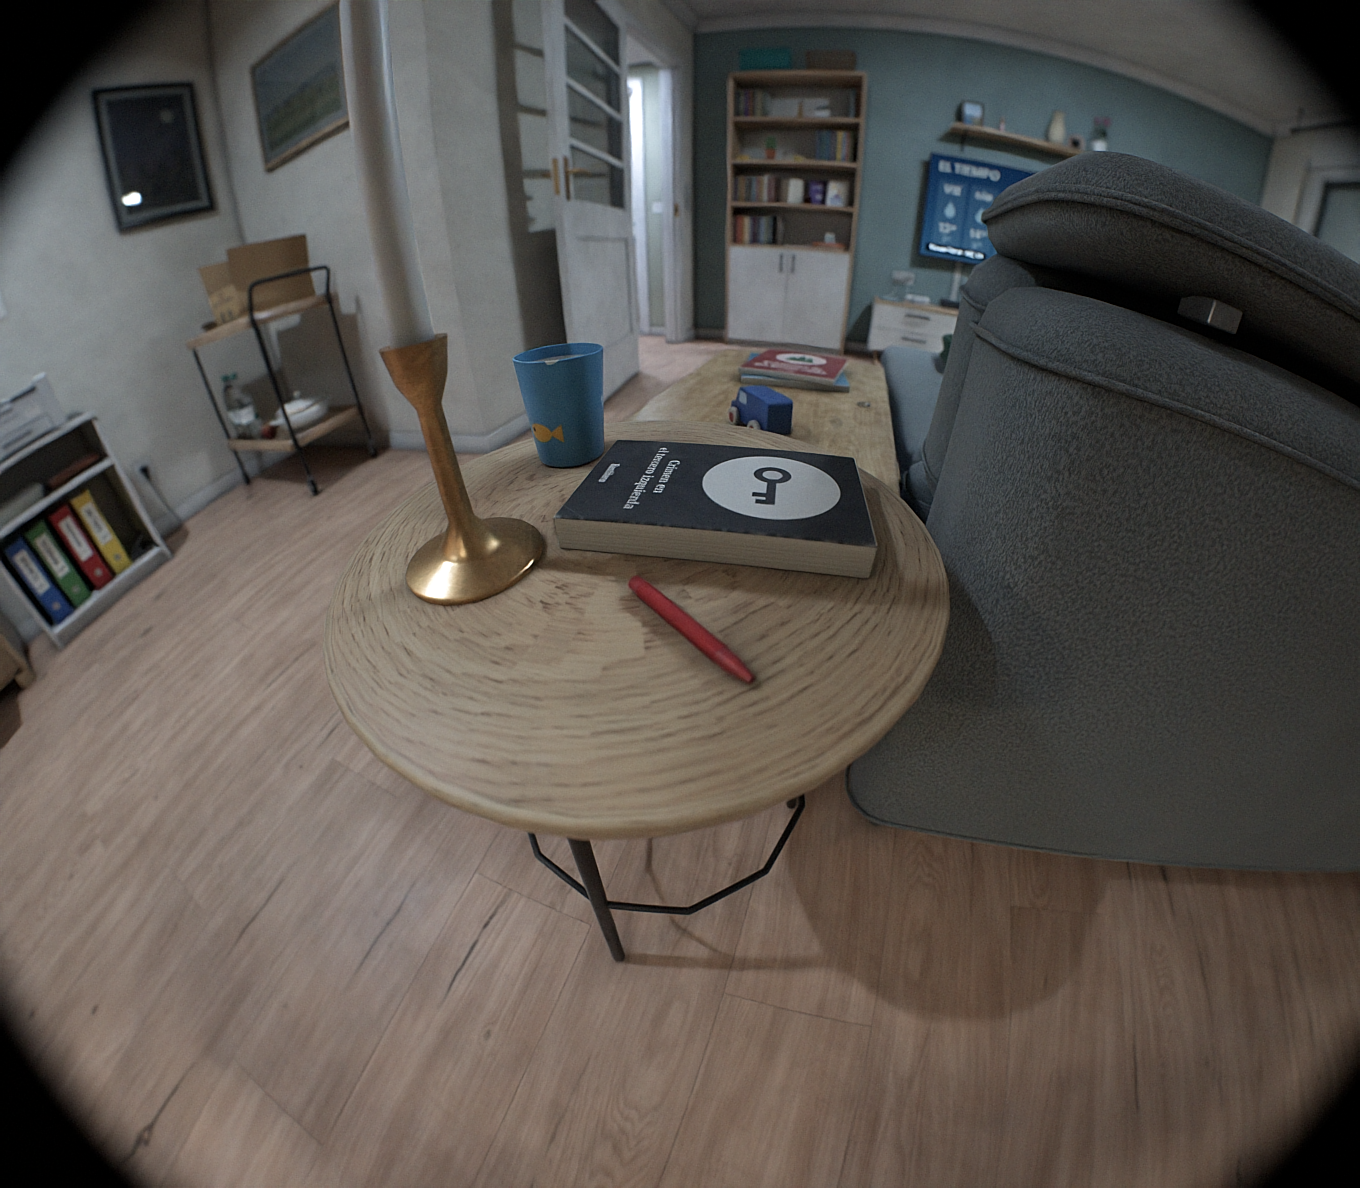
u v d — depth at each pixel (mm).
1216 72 956
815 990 478
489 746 180
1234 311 156
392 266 162
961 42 1699
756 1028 446
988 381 297
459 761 174
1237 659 260
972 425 333
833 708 196
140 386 1155
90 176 609
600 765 176
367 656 216
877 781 522
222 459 1625
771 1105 374
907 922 536
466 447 1751
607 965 505
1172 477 216
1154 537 242
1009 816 475
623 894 580
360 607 246
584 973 495
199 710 756
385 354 183
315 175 1121
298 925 484
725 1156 330
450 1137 320
